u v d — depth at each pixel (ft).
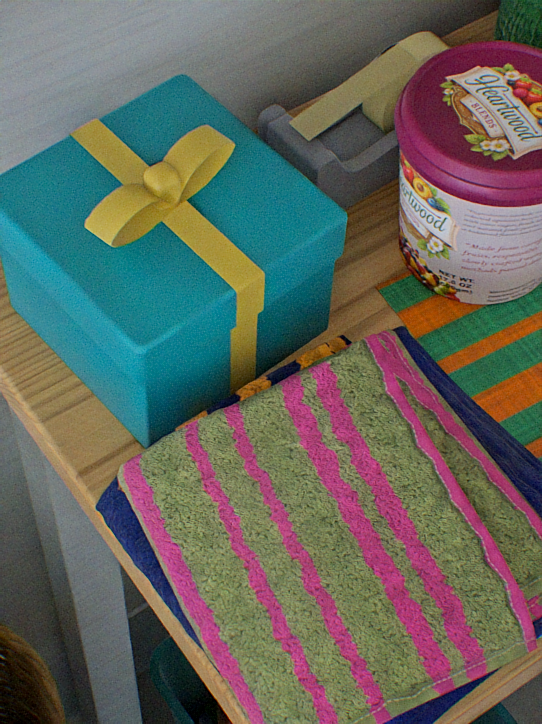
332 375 2.258
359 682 1.980
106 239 2.211
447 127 2.385
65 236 2.272
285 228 2.296
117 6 2.505
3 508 3.526
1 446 3.314
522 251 2.484
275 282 2.286
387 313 2.611
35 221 2.289
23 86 2.506
